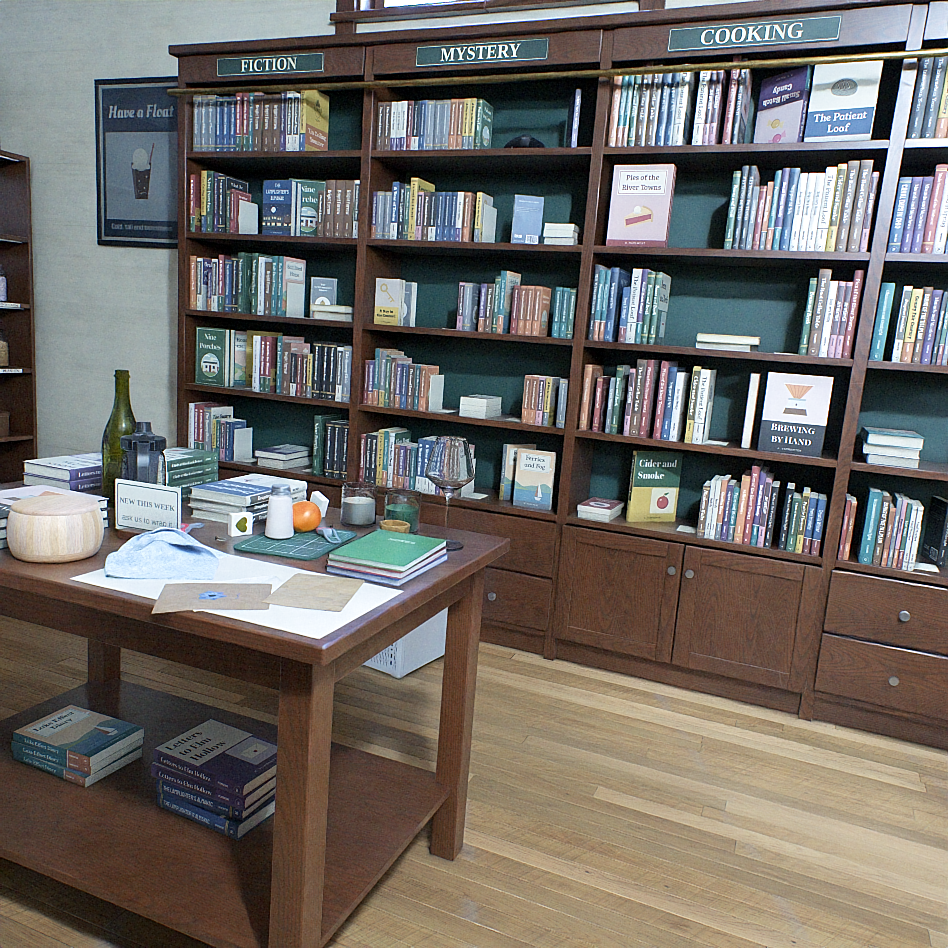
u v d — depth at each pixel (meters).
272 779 1.656
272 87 3.115
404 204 3.063
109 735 1.828
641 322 2.784
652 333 2.776
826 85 2.541
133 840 1.582
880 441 2.545
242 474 3.477
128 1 3.771
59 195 4.088
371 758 1.934
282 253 3.618
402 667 2.781
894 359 2.504
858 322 2.575
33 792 1.714
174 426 4.004
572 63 2.731
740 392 2.946
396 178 3.274
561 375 3.196
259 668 1.236
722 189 2.881
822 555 2.648
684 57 2.601
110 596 1.269
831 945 1.705
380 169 3.153
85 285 4.103
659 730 2.573
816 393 2.612
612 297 2.804
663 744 2.486
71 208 4.070
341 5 3.341
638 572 2.867
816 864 1.967
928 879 1.951
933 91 2.386
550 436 3.246
